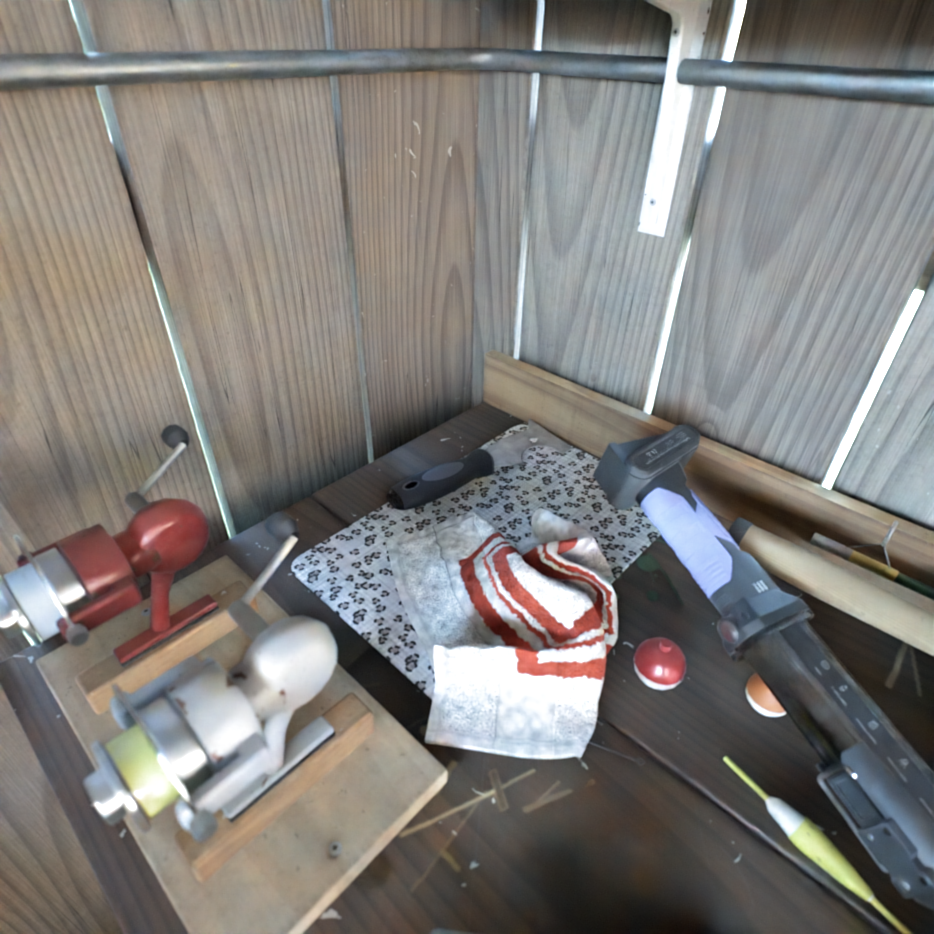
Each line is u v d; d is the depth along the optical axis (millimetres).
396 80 561
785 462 583
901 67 408
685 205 545
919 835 332
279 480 660
